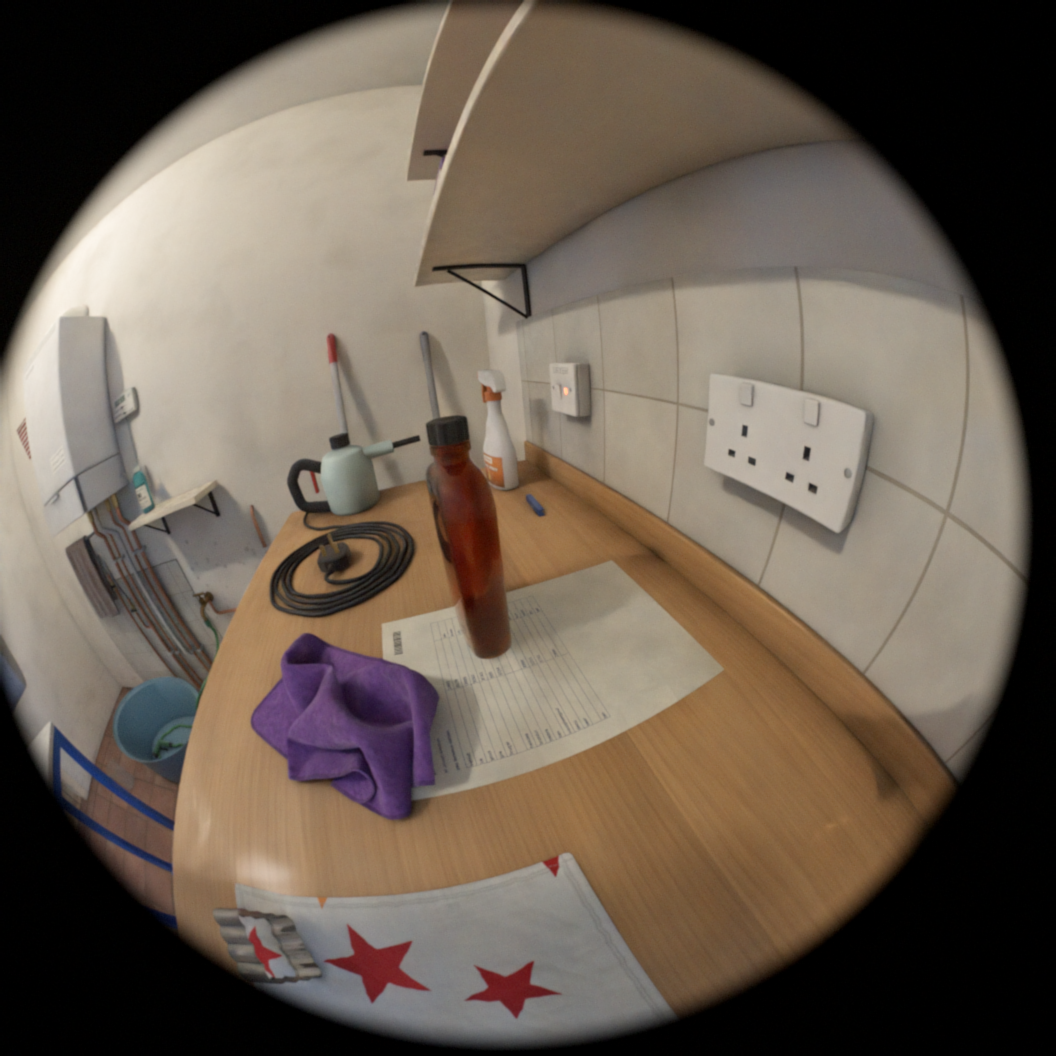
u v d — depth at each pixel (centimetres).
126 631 78.2
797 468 16.4
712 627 28.5
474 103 8.2
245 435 80.0
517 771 19.1
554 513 55.1
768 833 8.9
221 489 83.0
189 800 10.6
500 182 21.6
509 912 8.9
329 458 58.4
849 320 9.8
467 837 14.4
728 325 21.3
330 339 76.3
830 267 8.8
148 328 46.1
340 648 31.0
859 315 8.7
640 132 10.2
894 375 7.9
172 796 45.2
